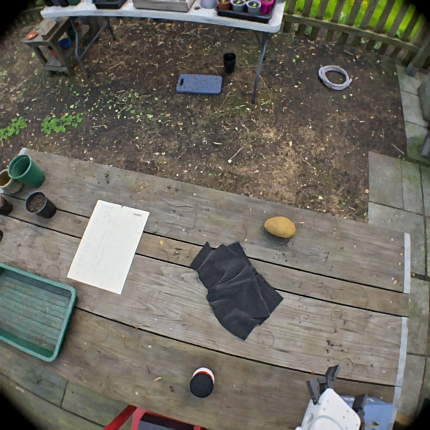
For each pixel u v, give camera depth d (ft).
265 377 2.347
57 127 6.703
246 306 2.553
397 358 2.372
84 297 2.617
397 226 5.645
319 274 2.727
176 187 3.088
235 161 6.277
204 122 6.710
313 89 7.177
